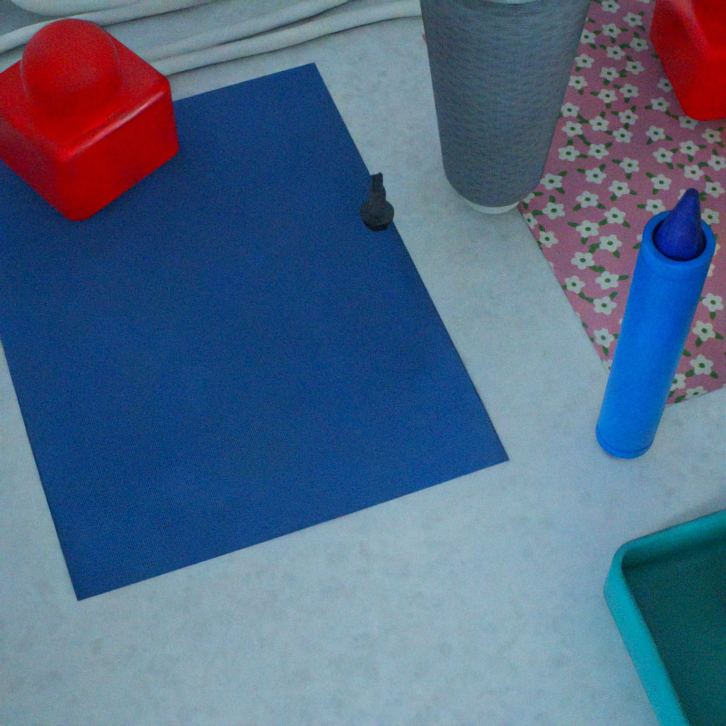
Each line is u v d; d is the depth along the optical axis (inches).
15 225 18.99
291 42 20.57
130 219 19.02
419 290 18.40
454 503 16.85
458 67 16.29
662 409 16.33
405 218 19.04
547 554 16.49
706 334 18.04
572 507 16.81
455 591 16.26
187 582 16.33
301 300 18.32
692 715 15.33
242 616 16.11
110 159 18.33
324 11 21.08
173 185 19.32
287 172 19.42
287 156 19.57
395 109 20.05
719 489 16.91
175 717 15.47
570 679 15.69
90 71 17.59
